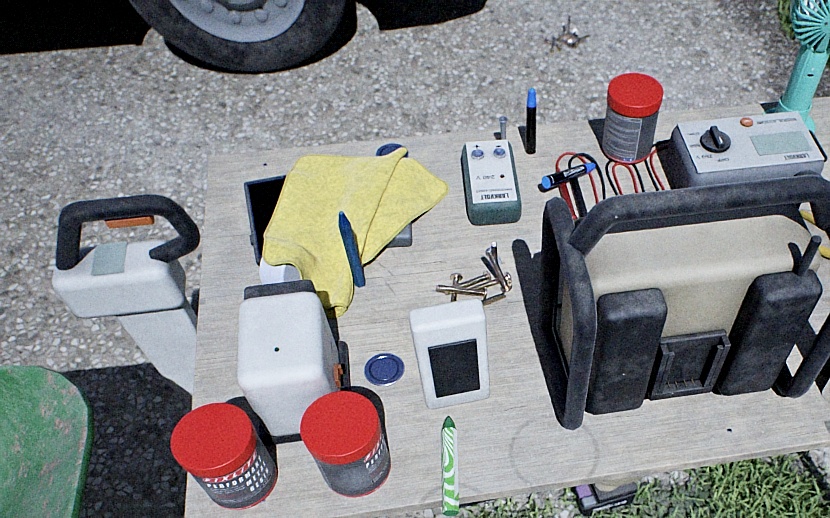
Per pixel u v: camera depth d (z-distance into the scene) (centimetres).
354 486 74.9
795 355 88.6
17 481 113.4
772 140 98.0
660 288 68.8
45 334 186.0
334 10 227.7
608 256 68.9
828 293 93.8
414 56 250.3
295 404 74.0
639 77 99.7
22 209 208.3
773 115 100.9
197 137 226.0
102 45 248.8
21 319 188.2
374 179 97.2
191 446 69.1
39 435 110.7
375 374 85.1
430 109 236.0
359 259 88.9
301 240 94.0
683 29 262.9
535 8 267.2
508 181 97.0
